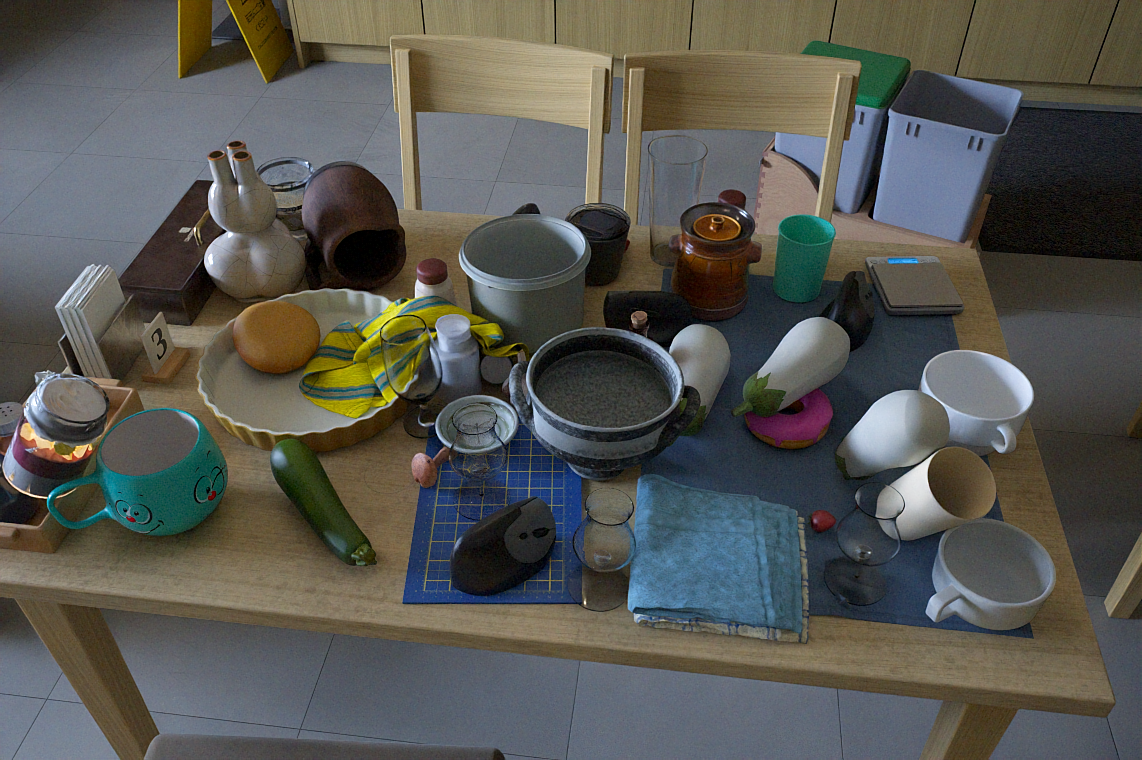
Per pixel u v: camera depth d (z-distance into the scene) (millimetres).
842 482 1129
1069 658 961
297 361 1236
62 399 987
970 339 1322
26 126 3276
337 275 1348
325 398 1218
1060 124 3288
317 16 3473
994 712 1044
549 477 1132
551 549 1038
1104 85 3363
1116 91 3371
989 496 981
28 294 2592
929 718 1701
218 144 3188
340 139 3214
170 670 1767
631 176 1904
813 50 2488
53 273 2662
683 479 1133
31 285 2622
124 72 3581
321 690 1738
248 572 1035
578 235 1300
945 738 1108
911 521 1011
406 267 1442
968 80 2422
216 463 1046
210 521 1086
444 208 2906
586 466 1047
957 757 1112
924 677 945
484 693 1735
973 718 1056
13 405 1095
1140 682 1753
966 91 2438
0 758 1644
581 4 3331
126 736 1335
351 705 1717
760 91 1835
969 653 965
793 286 1361
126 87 3492
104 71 3587
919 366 1280
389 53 3605
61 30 3859
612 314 1296
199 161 3107
